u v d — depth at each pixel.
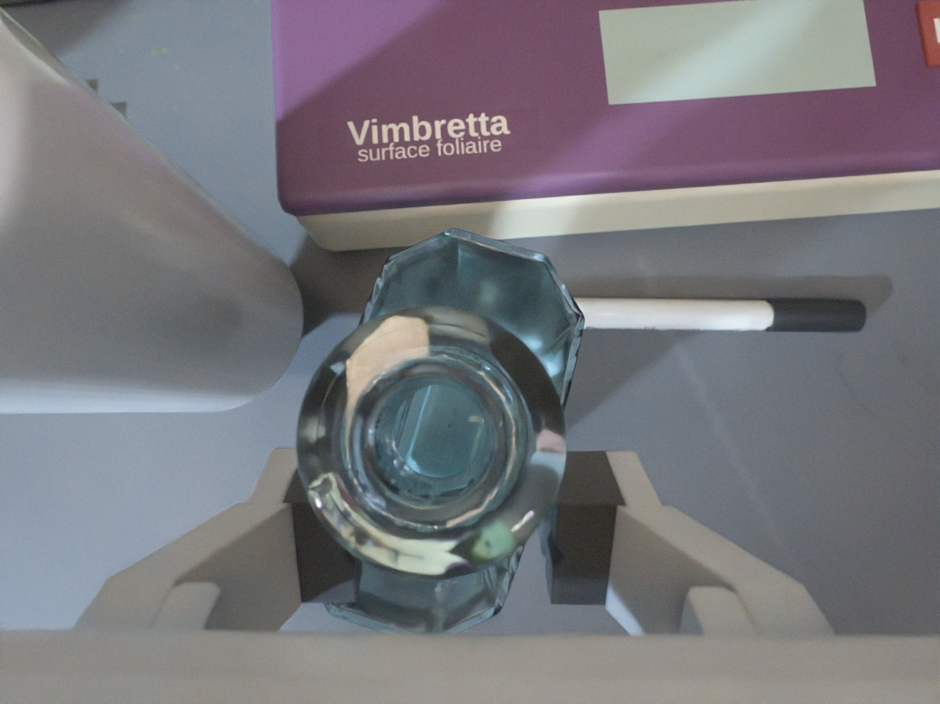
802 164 0.207
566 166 0.206
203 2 0.290
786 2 0.212
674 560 0.082
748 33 0.211
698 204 0.234
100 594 0.072
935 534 0.259
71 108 0.092
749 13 0.211
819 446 0.264
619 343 0.270
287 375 0.269
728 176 0.208
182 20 0.289
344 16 0.213
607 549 0.094
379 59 0.211
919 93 0.208
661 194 0.224
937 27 0.209
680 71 0.209
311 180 0.207
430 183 0.206
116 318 0.109
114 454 0.266
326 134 0.208
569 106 0.209
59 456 0.266
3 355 0.091
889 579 0.257
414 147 0.207
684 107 0.208
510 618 0.257
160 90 0.285
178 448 0.266
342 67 0.211
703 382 0.267
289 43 0.212
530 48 0.211
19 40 0.085
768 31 0.211
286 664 0.055
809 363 0.268
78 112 0.094
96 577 0.261
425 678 0.053
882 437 0.264
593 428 0.266
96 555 0.262
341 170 0.207
